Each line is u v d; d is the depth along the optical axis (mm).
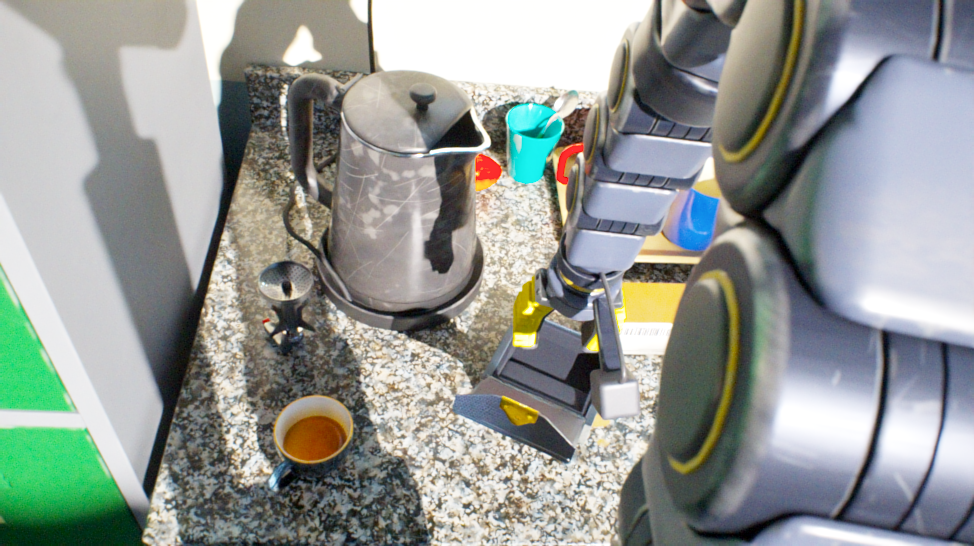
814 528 114
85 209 540
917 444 111
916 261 111
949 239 111
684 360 133
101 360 584
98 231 566
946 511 113
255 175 917
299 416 677
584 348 593
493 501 681
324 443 668
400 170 664
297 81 726
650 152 346
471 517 669
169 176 730
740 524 120
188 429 692
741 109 135
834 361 111
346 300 781
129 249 633
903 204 111
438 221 713
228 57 926
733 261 130
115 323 610
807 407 110
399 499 672
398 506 668
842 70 115
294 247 850
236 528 638
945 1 117
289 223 832
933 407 111
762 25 132
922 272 111
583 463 717
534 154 920
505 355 748
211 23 891
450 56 936
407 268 741
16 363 542
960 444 111
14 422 601
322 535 643
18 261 464
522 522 672
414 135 657
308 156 797
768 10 132
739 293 124
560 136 1010
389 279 750
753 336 115
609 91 333
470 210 742
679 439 130
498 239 896
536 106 945
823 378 110
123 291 624
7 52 422
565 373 769
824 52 116
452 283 785
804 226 117
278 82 932
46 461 650
